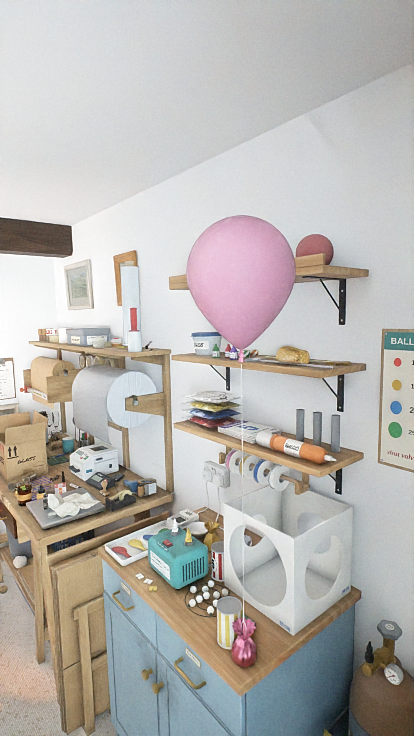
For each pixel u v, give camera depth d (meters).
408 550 1.248
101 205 2.472
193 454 2.074
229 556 1.391
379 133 1.198
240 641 1.104
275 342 1.584
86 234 2.807
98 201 2.385
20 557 2.697
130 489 2.240
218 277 0.881
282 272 0.894
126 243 2.397
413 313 1.172
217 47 1.033
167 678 1.336
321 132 1.345
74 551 1.872
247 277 0.868
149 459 2.424
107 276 2.622
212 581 1.418
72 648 1.753
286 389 1.563
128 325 2.158
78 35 0.977
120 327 2.550
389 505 1.283
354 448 1.360
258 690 1.090
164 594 1.386
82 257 2.892
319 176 1.366
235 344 0.993
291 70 1.138
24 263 3.199
